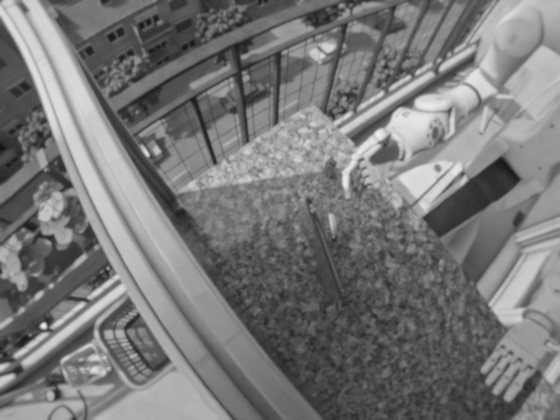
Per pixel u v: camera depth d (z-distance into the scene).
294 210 0.782
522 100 1.949
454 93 0.619
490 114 1.937
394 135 0.554
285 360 0.665
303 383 0.637
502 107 1.974
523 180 0.685
